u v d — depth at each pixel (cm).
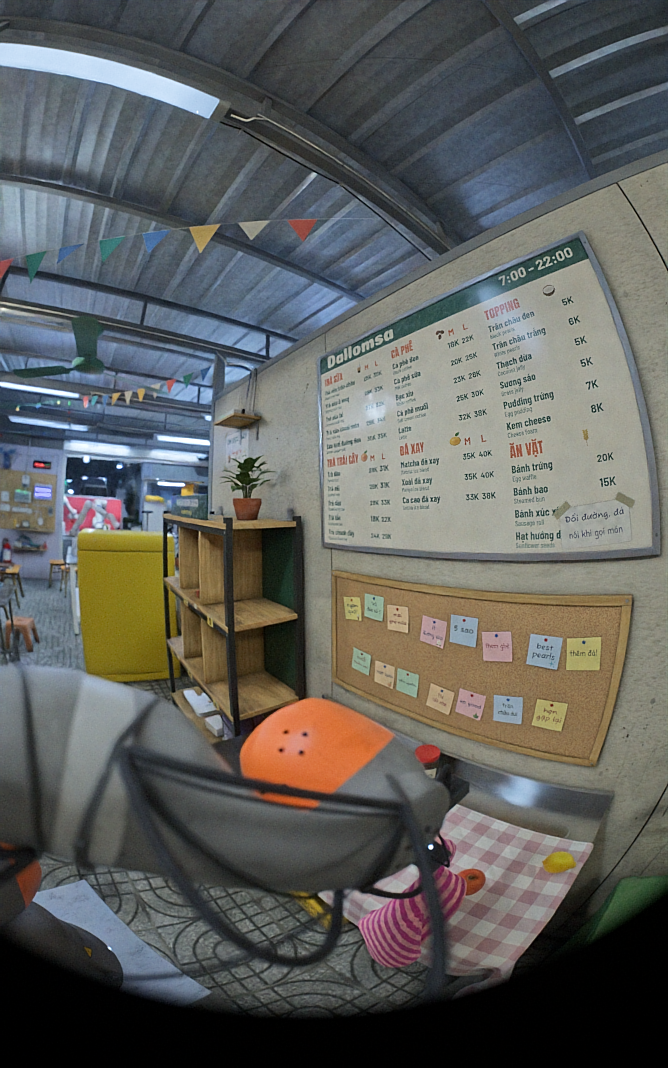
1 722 7.9
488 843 27.6
